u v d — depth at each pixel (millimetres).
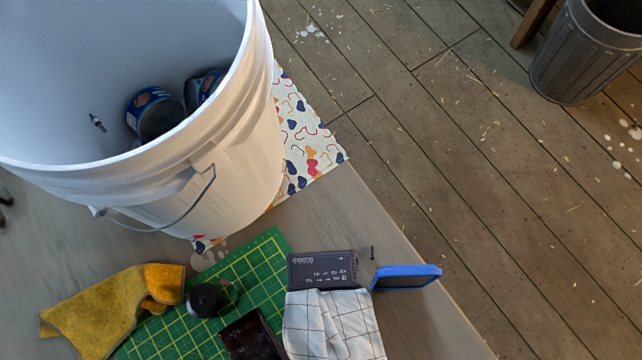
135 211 501
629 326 1323
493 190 1486
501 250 1417
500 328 1338
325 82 1659
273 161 617
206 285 653
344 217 694
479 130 1563
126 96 681
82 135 609
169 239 696
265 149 557
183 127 359
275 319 644
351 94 1636
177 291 661
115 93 659
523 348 1316
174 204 490
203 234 649
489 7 1738
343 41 1718
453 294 1378
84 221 712
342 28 1739
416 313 641
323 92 1643
